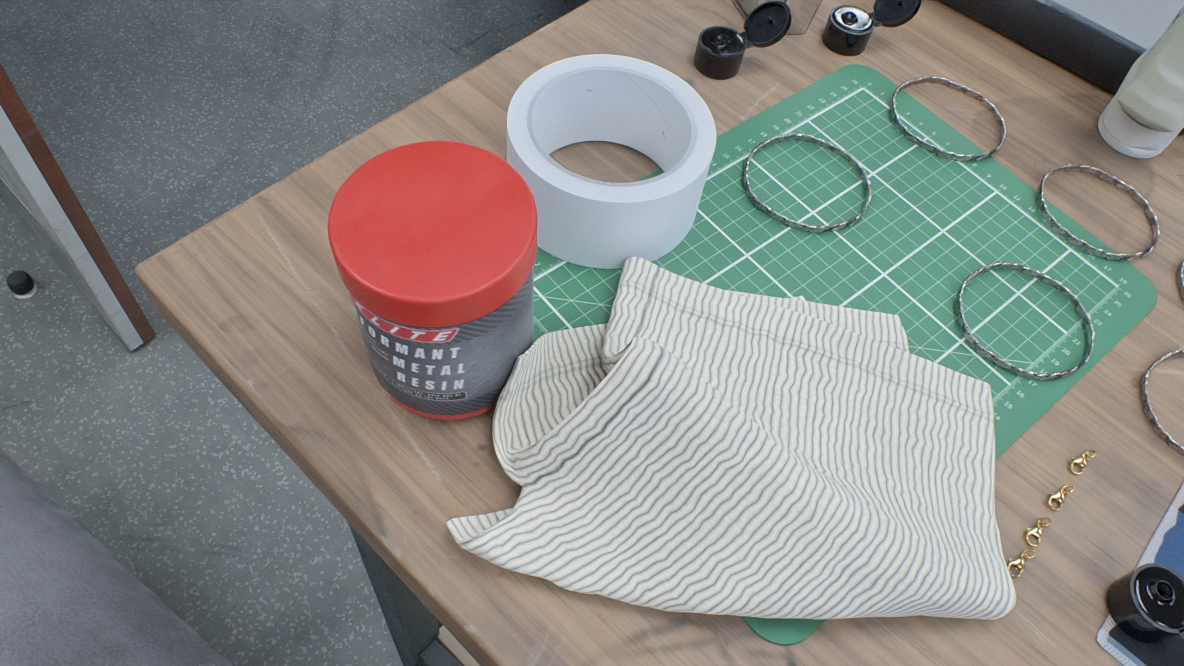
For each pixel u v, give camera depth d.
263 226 0.432
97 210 1.499
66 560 0.747
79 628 0.697
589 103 0.456
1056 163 0.506
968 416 0.399
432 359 0.335
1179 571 0.371
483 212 0.321
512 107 0.419
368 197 0.322
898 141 0.501
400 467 0.369
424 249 0.311
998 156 0.505
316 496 1.254
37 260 1.432
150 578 1.170
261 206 0.438
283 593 1.175
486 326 0.326
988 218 0.474
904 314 0.433
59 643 0.683
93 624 0.705
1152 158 0.517
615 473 0.341
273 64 1.733
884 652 0.343
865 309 0.433
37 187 1.047
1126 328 0.440
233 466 1.267
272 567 1.193
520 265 0.312
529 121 0.415
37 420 1.279
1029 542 0.372
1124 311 0.446
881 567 0.326
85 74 1.676
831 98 0.516
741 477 0.327
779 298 0.424
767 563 0.327
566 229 0.413
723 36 0.512
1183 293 0.456
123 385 1.322
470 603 0.340
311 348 0.396
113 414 1.295
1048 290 0.450
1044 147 0.513
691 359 0.394
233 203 1.532
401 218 0.318
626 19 0.544
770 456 0.327
